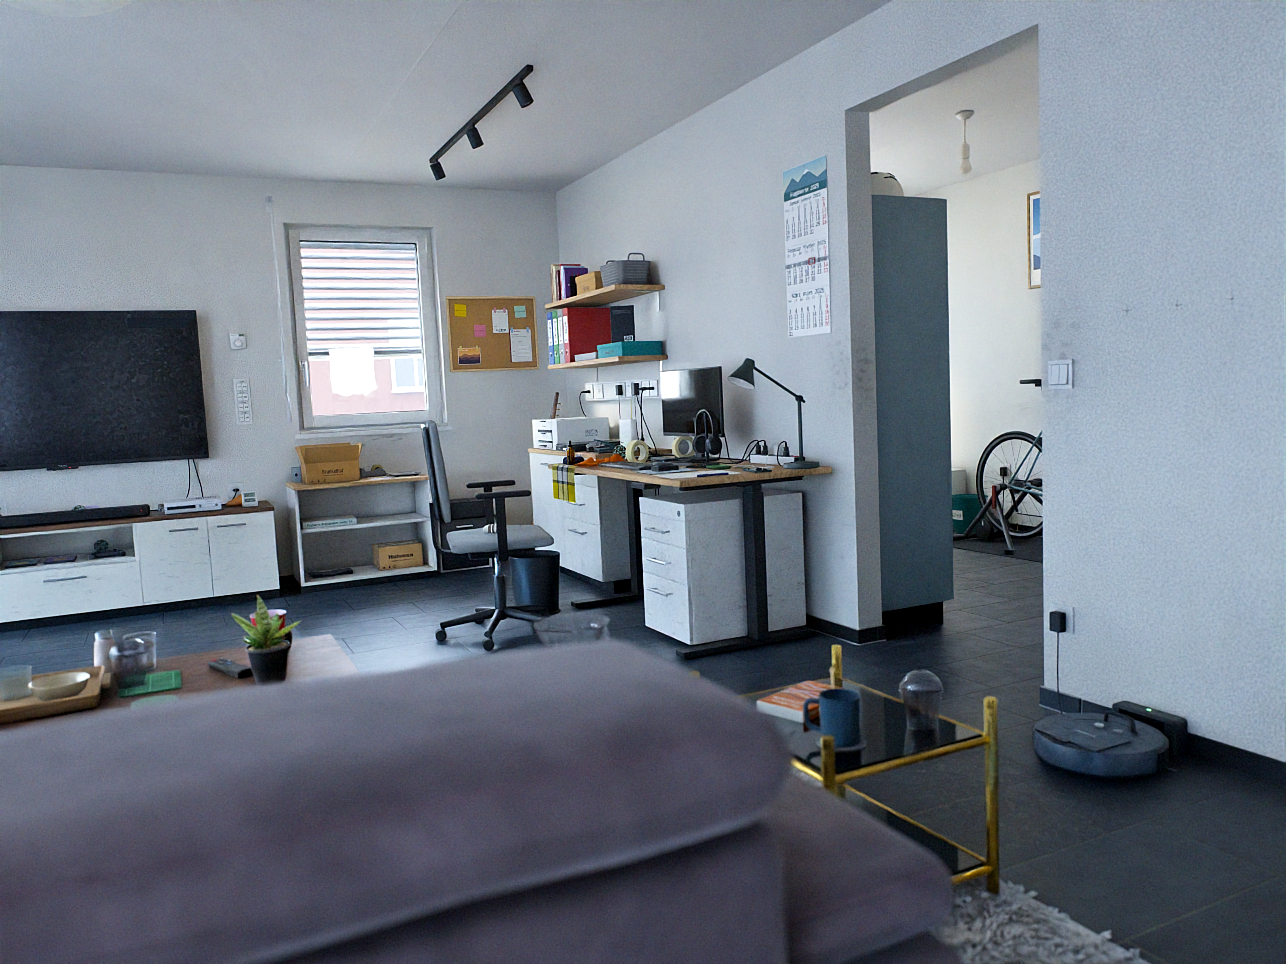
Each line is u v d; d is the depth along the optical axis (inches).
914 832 84.00
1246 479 97.29
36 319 203.47
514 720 27.45
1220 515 100.01
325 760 24.86
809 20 142.67
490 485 180.85
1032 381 228.29
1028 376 250.04
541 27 140.51
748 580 157.04
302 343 232.50
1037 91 183.93
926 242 158.98
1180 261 101.64
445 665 33.75
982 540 247.42
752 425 178.45
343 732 26.86
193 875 21.39
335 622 189.08
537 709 28.30
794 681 137.59
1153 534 107.05
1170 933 71.99
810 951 33.37
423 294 244.32
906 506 160.58
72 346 206.60
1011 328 253.74
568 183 244.42
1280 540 94.78
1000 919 73.70
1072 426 115.45
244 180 221.89
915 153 229.64
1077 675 117.76
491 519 182.22
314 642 106.18
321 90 163.82
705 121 184.48
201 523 206.58
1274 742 96.93
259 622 89.54
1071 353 114.73
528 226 251.89
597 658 33.87
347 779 24.09
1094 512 113.67
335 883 22.36
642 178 209.71
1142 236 105.29
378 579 227.24
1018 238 249.29
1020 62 166.38
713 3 134.71
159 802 22.91
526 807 24.71
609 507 201.99
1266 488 95.58
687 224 193.86
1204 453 101.01
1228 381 98.11
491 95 170.82
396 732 26.73
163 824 22.12
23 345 202.75
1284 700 95.70
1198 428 101.37
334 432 233.02
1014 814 92.70
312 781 23.87
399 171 223.45
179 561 205.18
